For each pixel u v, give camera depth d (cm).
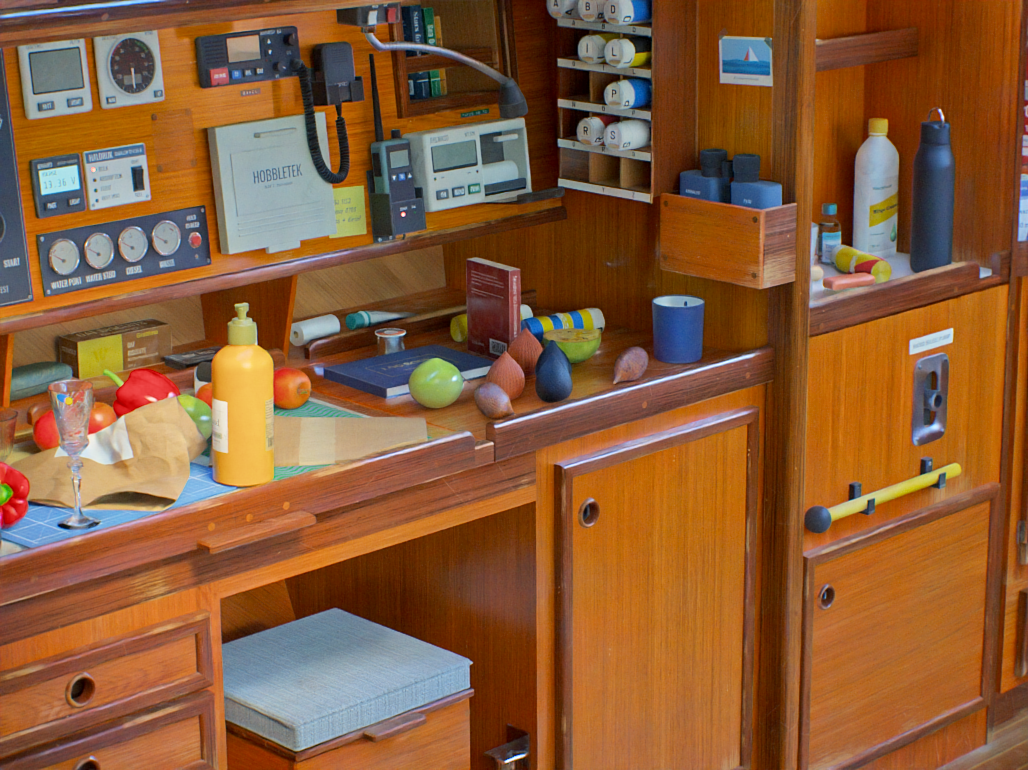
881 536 398.8
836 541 392.7
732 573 377.2
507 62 389.4
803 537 380.5
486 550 354.5
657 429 360.1
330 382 364.5
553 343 359.0
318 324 387.2
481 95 385.6
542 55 396.1
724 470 371.0
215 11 317.2
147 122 343.2
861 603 399.6
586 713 359.1
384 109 373.6
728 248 364.7
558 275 405.8
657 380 355.3
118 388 336.9
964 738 432.6
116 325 375.8
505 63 389.6
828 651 395.7
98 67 335.8
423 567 365.9
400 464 321.7
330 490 313.8
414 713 341.6
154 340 374.7
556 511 347.1
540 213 397.0
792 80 359.8
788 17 358.0
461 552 358.7
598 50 368.5
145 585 297.9
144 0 300.0
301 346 385.8
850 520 395.2
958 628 421.8
